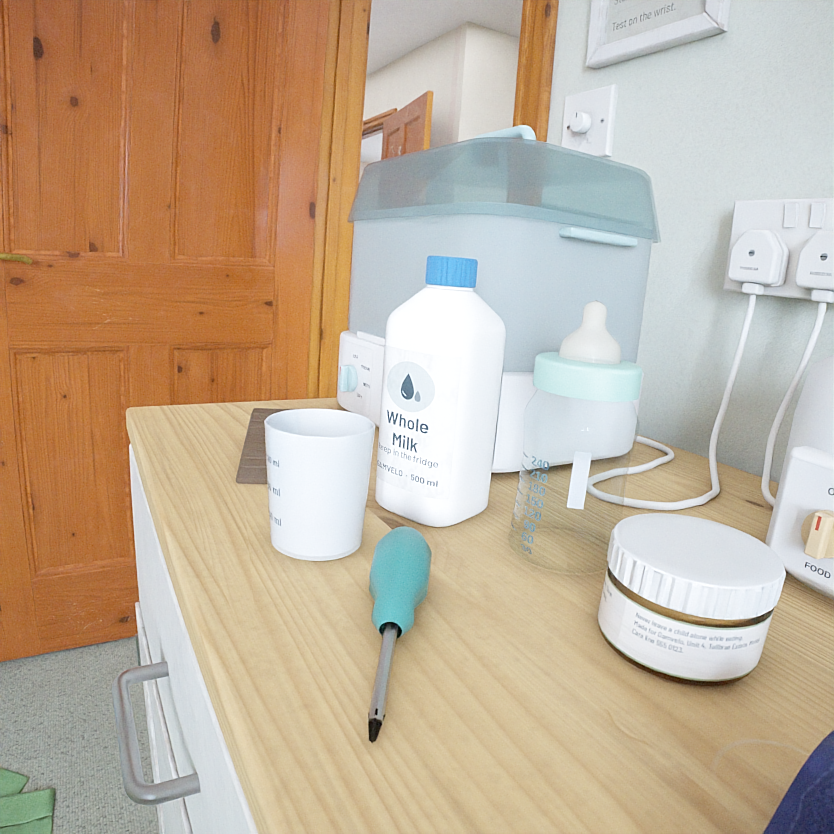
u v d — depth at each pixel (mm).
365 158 7759
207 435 542
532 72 794
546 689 237
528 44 806
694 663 236
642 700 232
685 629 235
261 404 672
